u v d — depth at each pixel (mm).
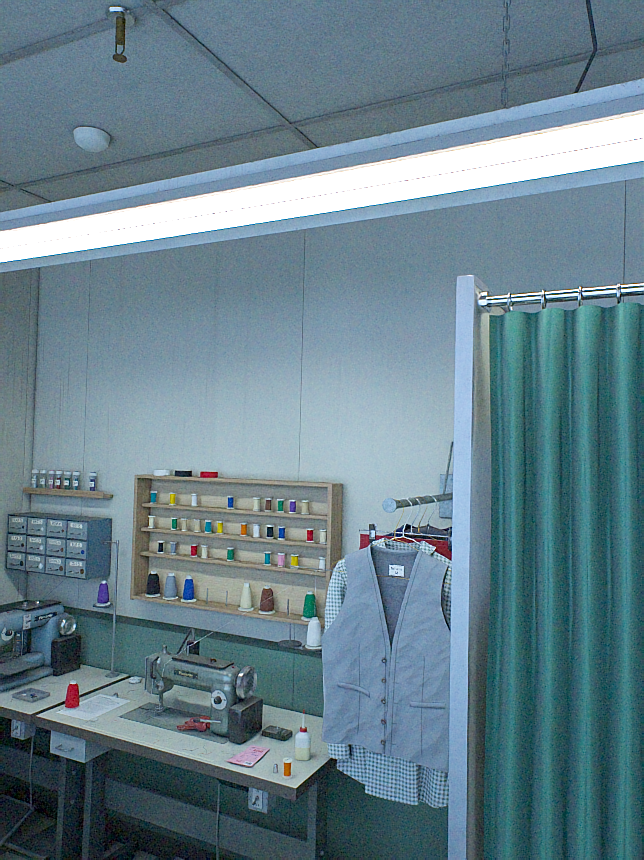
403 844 2578
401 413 2652
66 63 1802
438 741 1926
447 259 2594
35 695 2905
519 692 1406
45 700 2864
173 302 3195
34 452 3577
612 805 1332
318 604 2767
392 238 2701
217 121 2086
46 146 2292
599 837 1344
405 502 2075
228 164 2388
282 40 1673
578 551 1375
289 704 2824
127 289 3329
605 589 1370
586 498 1358
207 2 1548
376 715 2018
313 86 1876
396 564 2043
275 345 2929
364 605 2054
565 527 1404
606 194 2346
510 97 1906
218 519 3011
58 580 3458
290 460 2871
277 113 2025
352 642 2071
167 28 1647
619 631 1332
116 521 3299
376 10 1552
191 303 3146
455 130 1419
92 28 1648
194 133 2169
